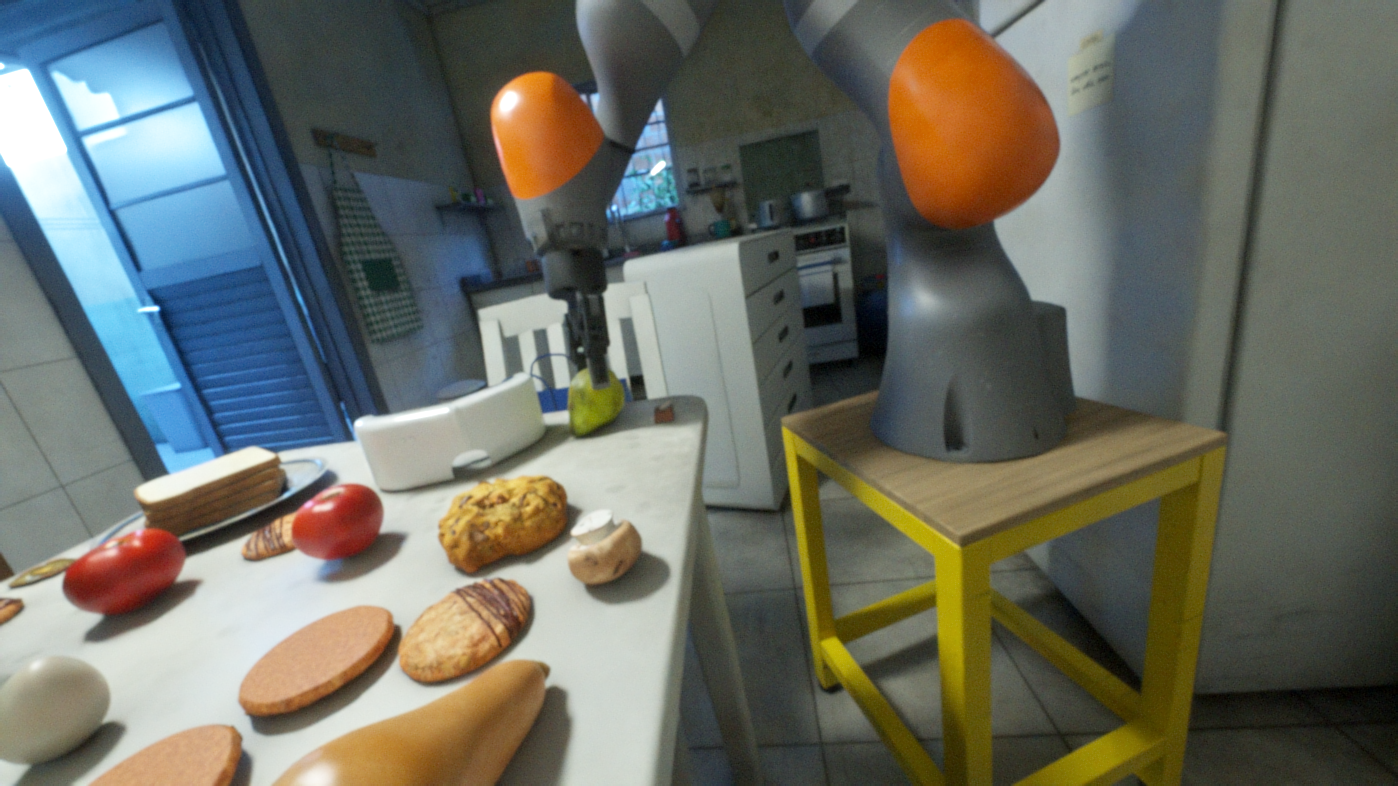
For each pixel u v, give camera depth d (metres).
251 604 0.363
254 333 2.182
